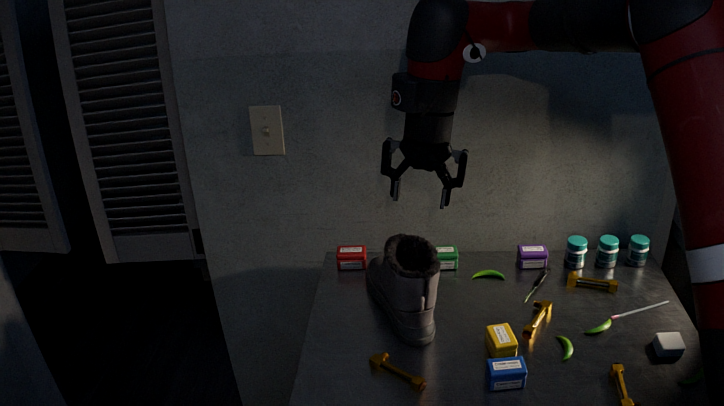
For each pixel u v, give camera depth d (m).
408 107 0.849
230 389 2.068
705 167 0.434
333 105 1.195
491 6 0.860
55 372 2.103
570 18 0.749
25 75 1.289
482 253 1.296
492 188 1.261
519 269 1.231
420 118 0.874
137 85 1.260
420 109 0.853
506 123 1.191
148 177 1.374
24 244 1.515
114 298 2.595
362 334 1.060
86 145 1.310
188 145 1.255
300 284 1.410
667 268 1.373
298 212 1.317
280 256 1.375
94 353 2.228
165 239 1.449
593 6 0.713
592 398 0.874
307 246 1.358
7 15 1.195
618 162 1.213
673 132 0.467
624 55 1.103
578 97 1.153
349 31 1.121
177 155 1.347
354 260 1.244
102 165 3.226
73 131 1.290
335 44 1.135
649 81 0.496
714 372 0.431
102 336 2.333
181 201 2.458
